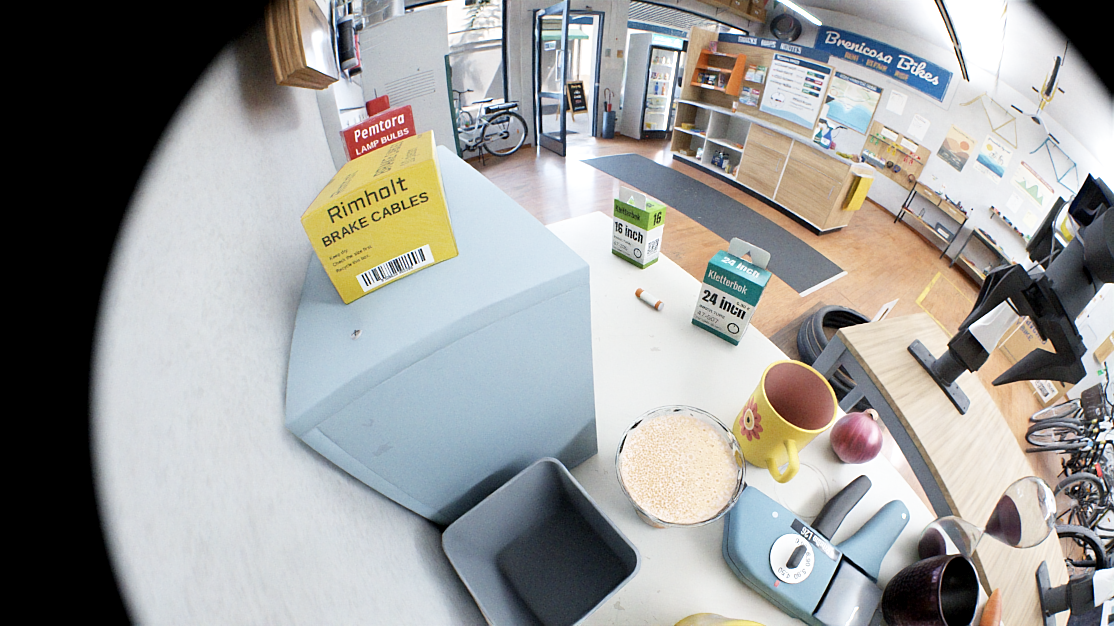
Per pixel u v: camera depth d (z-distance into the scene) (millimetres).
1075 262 97
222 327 57
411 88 862
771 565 261
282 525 71
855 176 2218
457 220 177
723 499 229
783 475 281
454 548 192
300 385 99
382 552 143
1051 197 1500
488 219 178
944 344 619
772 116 2508
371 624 94
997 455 450
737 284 386
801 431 277
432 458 179
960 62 1104
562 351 193
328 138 228
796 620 273
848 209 2487
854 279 2413
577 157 3359
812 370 319
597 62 2996
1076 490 1163
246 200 66
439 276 143
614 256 556
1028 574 303
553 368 199
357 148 154
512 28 1961
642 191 2793
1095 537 524
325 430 107
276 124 77
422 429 157
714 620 216
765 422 302
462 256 153
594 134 4057
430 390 143
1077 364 112
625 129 4116
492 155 3407
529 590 266
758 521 285
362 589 104
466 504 247
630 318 470
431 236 134
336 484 130
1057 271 119
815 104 2067
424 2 1032
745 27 3149
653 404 394
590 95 3606
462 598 213
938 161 2886
